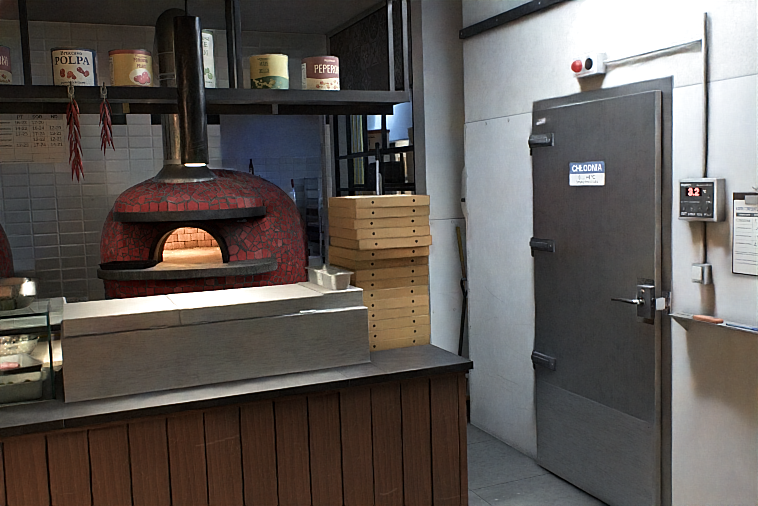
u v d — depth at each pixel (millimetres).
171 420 2501
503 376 4564
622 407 3521
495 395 4666
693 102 3064
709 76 2985
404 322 3146
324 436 2720
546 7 3927
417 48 5349
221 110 3101
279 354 2770
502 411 4602
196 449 2540
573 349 3836
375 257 3051
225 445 2580
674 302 3233
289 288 3043
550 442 4075
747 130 2833
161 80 5049
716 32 2940
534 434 4295
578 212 3725
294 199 10487
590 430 3750
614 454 3593
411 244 3102
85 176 6373
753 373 2881
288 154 10683
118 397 2537
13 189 6167
